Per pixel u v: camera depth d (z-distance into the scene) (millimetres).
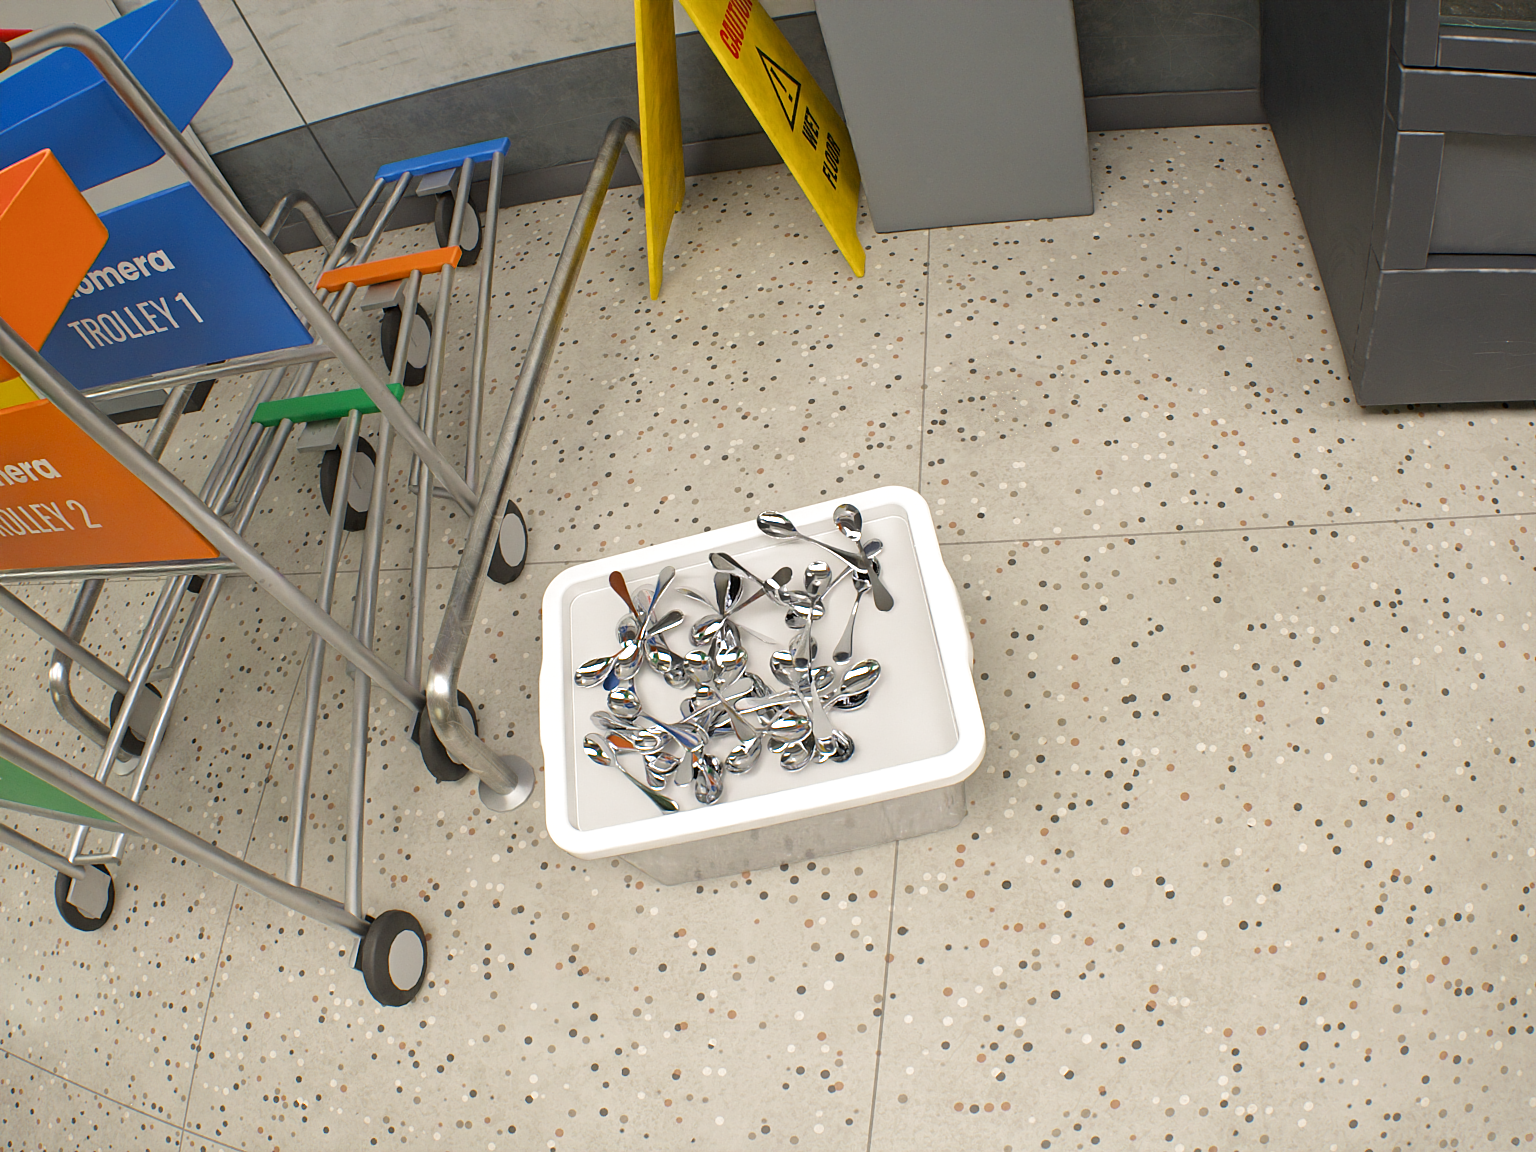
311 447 1616
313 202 2124
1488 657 1151
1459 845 1043
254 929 1378
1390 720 1152
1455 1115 874
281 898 1082
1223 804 1161
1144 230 1688
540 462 1729
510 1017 1230
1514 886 991
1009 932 1149
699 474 1630
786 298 1797
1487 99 918
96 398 1385
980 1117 1040
